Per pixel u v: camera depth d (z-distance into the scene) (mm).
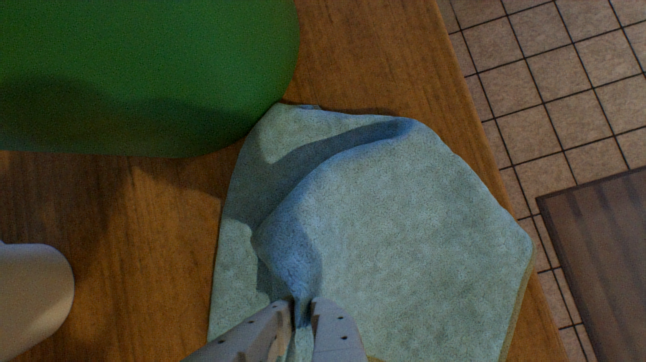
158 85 85
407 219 137
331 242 112
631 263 937
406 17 167
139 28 68
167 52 79
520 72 1056
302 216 107
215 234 160
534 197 995
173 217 164
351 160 123
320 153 150
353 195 126
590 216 966
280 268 93
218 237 160
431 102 159
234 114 132
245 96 128
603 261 945
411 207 135
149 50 74
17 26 51
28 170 176
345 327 72
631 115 1002
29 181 175
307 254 98
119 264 163
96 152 111
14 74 57
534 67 1054
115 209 168
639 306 919
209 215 162
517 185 1005
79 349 159
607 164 988
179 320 156
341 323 74
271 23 120
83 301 162
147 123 98
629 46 1035
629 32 1040
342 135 148
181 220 163
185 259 160
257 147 149
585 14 1063
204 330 154
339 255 118
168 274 160
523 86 1048
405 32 166
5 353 132
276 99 158
